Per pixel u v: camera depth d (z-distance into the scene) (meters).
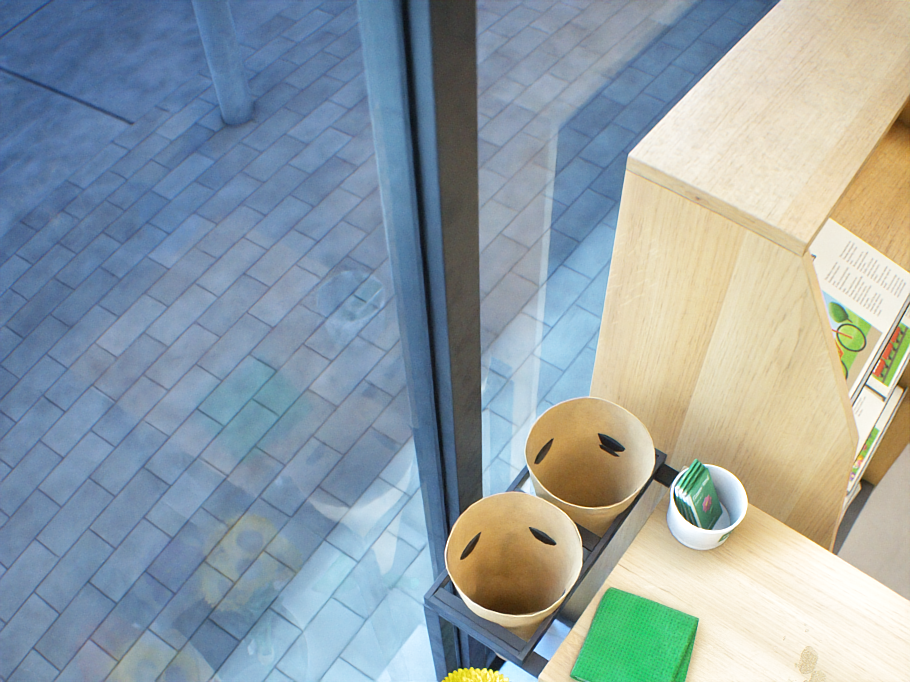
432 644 1.237
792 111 0.892
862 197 1.194
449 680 1.099
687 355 1.057
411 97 0.567
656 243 0.937
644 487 1.141
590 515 1.089
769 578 1.095
